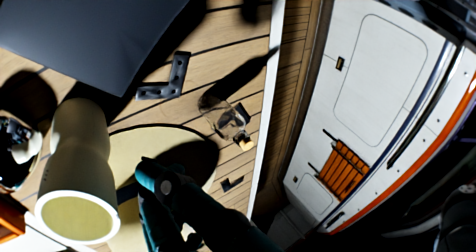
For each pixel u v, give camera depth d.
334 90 1.371
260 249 0.071
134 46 0.095
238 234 0.078
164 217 0.097
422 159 0.899
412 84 0.838
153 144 0.290
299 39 1.250
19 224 0.181
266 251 0.071
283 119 1.763
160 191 0.096
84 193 0.108
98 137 0.174
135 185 0.288
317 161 1.831
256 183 0.649
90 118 0.177
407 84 0.867
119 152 0.260
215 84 0.301
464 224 0.092
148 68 0.225
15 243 0.208
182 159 0.343
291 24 1.128
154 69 0.231
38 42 0.062
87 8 0.069
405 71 0.850
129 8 0.082
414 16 0.353
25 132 0.135
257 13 0.260
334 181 1.663
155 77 0.238
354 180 1.446
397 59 0.866
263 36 0.293
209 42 0.251
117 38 0.087
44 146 0.188
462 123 0.699
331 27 1.163
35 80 0.145
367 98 1.148
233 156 0.454
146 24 0.092
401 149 0.978
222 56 0.276
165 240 0.083
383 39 0.891
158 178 0.099
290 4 1.024
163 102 0.268
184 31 0.222
